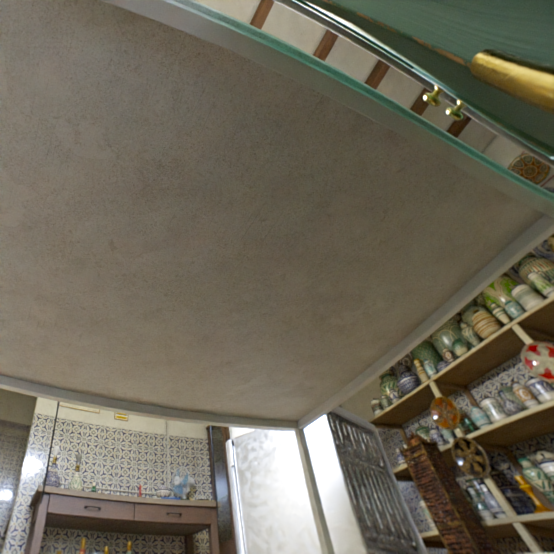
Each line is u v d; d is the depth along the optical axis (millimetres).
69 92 619
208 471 3451
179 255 843
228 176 724
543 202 739
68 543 2586
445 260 889
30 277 880
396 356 1107
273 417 1402
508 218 809
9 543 2458
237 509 1628
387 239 834
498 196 767
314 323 1017
